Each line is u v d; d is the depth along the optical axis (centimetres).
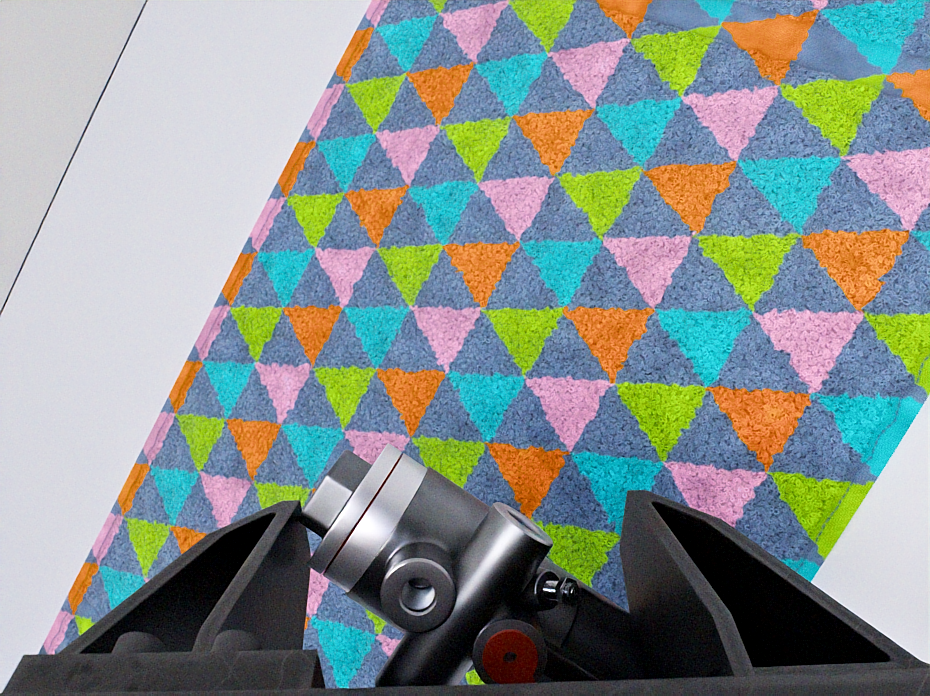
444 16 37.5
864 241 27.3
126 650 5.3
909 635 25.0
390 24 38.9
